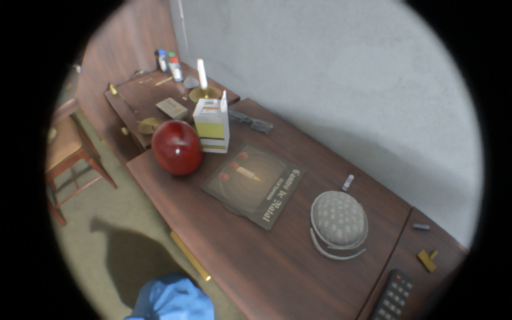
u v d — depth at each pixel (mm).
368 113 417
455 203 371
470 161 307
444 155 344
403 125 376
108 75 665
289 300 313
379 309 291
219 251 354
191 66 836
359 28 329
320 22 371
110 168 1327
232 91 731
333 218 371
